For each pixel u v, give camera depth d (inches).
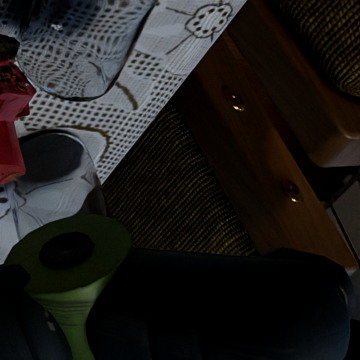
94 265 3.82
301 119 16.90
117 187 24.89
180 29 14.88
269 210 20.62
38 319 3.72
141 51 15.02
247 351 3.38
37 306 3.75
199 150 22.72
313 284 3.44
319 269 3.57
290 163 22.49
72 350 3.83
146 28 14.66
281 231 20.31
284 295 3.40
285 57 17.26
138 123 16.33
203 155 22.63
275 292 3.42
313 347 3.33
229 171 21.57
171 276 3.65
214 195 22.08
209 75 23.07
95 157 16.76
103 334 3.70
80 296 3.72
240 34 18.19
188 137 22.96
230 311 3.45
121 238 3.94
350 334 3.84
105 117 16.01
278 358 3.34
